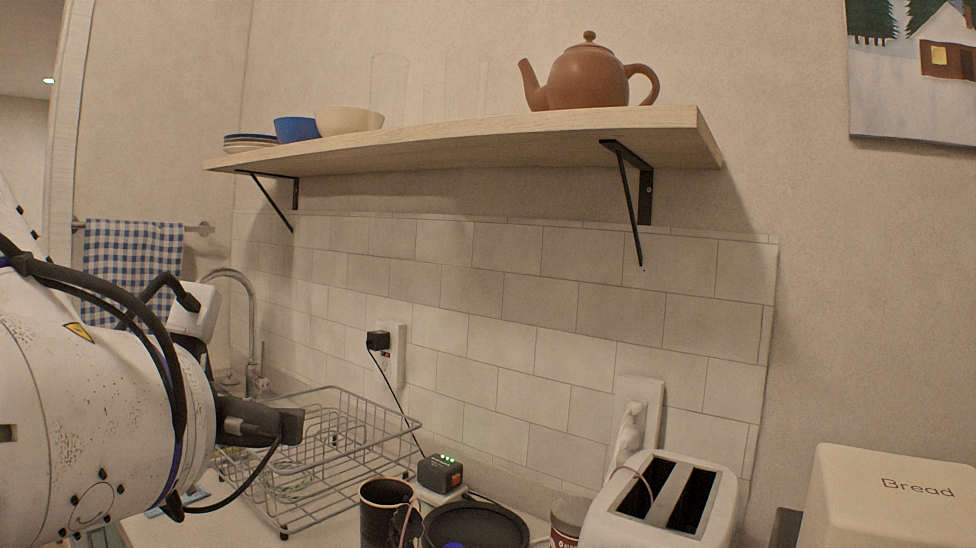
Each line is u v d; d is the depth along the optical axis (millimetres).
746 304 632
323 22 1207
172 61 1257
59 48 974
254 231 1405
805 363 586
